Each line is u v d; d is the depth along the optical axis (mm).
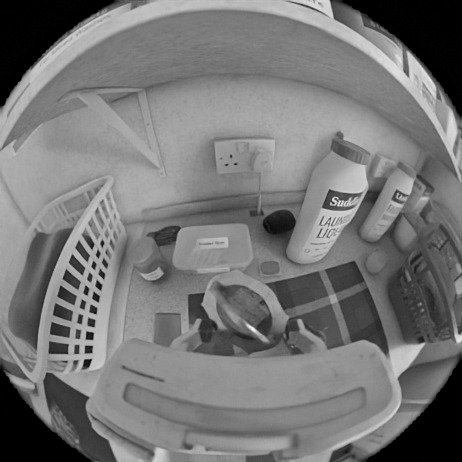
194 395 56
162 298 314
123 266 370
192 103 255
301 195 478
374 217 324
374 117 252
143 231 458
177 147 331
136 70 86
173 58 84
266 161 337
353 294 284
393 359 146
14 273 205
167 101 240
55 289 122
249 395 56
